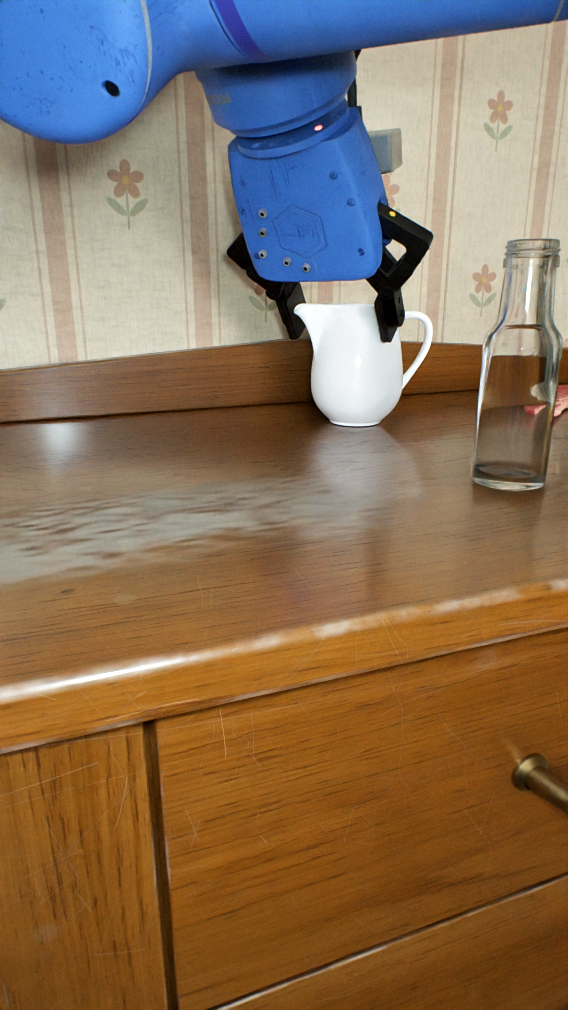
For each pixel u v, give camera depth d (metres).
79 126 0.248
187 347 0.654
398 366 0.544
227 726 0.252
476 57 0.667
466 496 0.380
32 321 0.598
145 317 0.632
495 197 0.722
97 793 0.241
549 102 0.710
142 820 0.252
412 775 0.297
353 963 0.323
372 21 0.227
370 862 0.305
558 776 0.335
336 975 0.321
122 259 0.609
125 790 0.245
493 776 0.317
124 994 0.276
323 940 0.310
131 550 0.305
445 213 0.707
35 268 0.586
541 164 0.729
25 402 0.578
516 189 0.728
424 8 0.218
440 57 0.654
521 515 0.349
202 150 0.604
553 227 0.759
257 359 0.641
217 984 0.294
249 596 0.261
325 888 0.299
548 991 0.396
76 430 0.551
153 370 0.609
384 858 0.307
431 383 0.718
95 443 0.507
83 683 0.210
